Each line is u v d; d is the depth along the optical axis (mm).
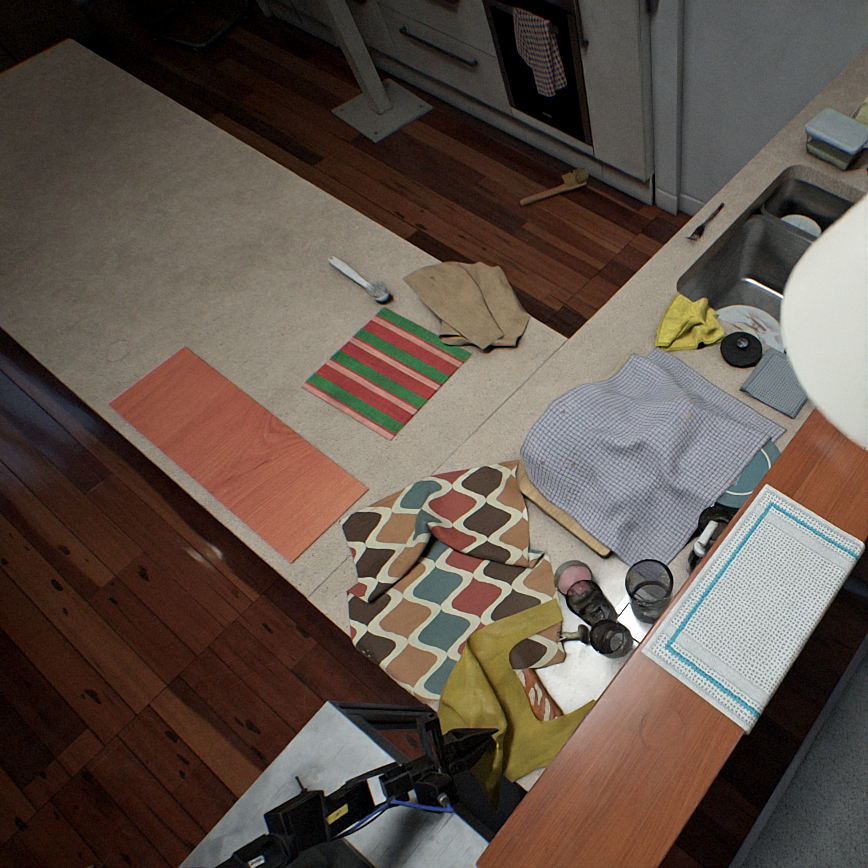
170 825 1610
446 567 971
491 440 1075
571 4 1984
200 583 1897
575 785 639
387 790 661
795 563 742
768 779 1661
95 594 1881
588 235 2547
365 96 2828
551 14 2067
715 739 659
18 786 1648
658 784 640
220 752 1688
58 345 1166
